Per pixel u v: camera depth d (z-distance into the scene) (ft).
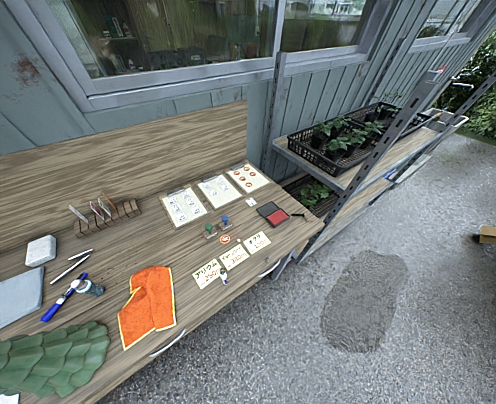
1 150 1.436
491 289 4.284
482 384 3.187
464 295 4.188
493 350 3.509
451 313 3.935
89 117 1.612
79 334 1.244
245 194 2.531
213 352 3.454
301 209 2.348
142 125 1.850
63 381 1.101
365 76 3.673
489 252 4.944
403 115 1.403
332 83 3.230
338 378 3.224
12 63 1.200
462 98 9.750
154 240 2.016
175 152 2.275
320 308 3.981
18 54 1.190
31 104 1.366
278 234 2.083
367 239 5.197
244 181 2.700
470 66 8.838
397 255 4.863
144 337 1.419
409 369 3.313
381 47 3.316
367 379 3.218
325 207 3.872
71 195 1.906
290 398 3.053
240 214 2.282
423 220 5.688
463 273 4.542
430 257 4.831
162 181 2.456
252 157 3.326
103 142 1.752
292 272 4.523
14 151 1.482
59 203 1.891
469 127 9.846
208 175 2.815
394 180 4.412
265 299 4.095
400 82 4.817
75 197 1.943
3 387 0.862
